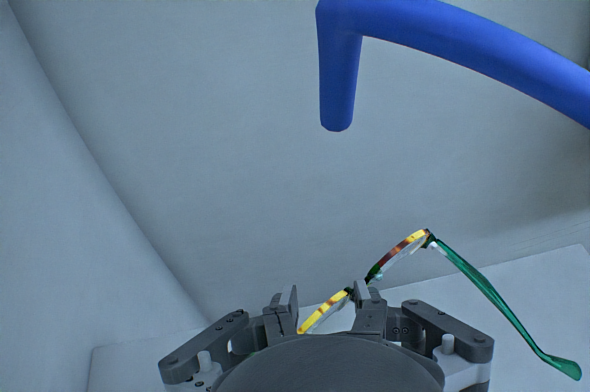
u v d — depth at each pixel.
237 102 0.358
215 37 0.295
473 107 0.428
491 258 0.733
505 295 0.313
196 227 0.485
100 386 0.273
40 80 0.254
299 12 0.296
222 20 0.284
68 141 0.304
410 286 0.325
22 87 0.229
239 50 0.313
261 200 0.477
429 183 0.522
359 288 0.204
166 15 0.264
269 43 0.315
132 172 0.387
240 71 0.331
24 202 0.233
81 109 0.305
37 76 0.249
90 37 0.253
